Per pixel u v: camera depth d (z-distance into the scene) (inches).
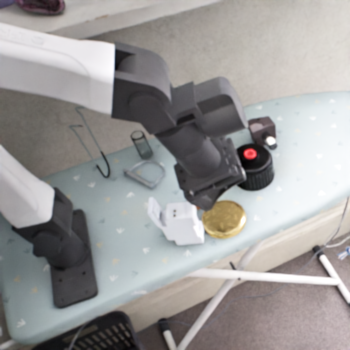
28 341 26.64
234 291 65.01
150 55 18.80
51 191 24.50
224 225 30.21
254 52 35.18
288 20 34.41
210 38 32.25
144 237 30.23
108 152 35.72
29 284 28.21
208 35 31.98
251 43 34.37
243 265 47.45
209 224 30.26
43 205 23.35
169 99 18.53
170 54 31.66
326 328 62.05
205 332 61.54
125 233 30.39
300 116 36.91
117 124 34.05
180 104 19.86
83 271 28.30
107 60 17.44
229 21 31.94
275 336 61.34
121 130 34.67
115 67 18.74
